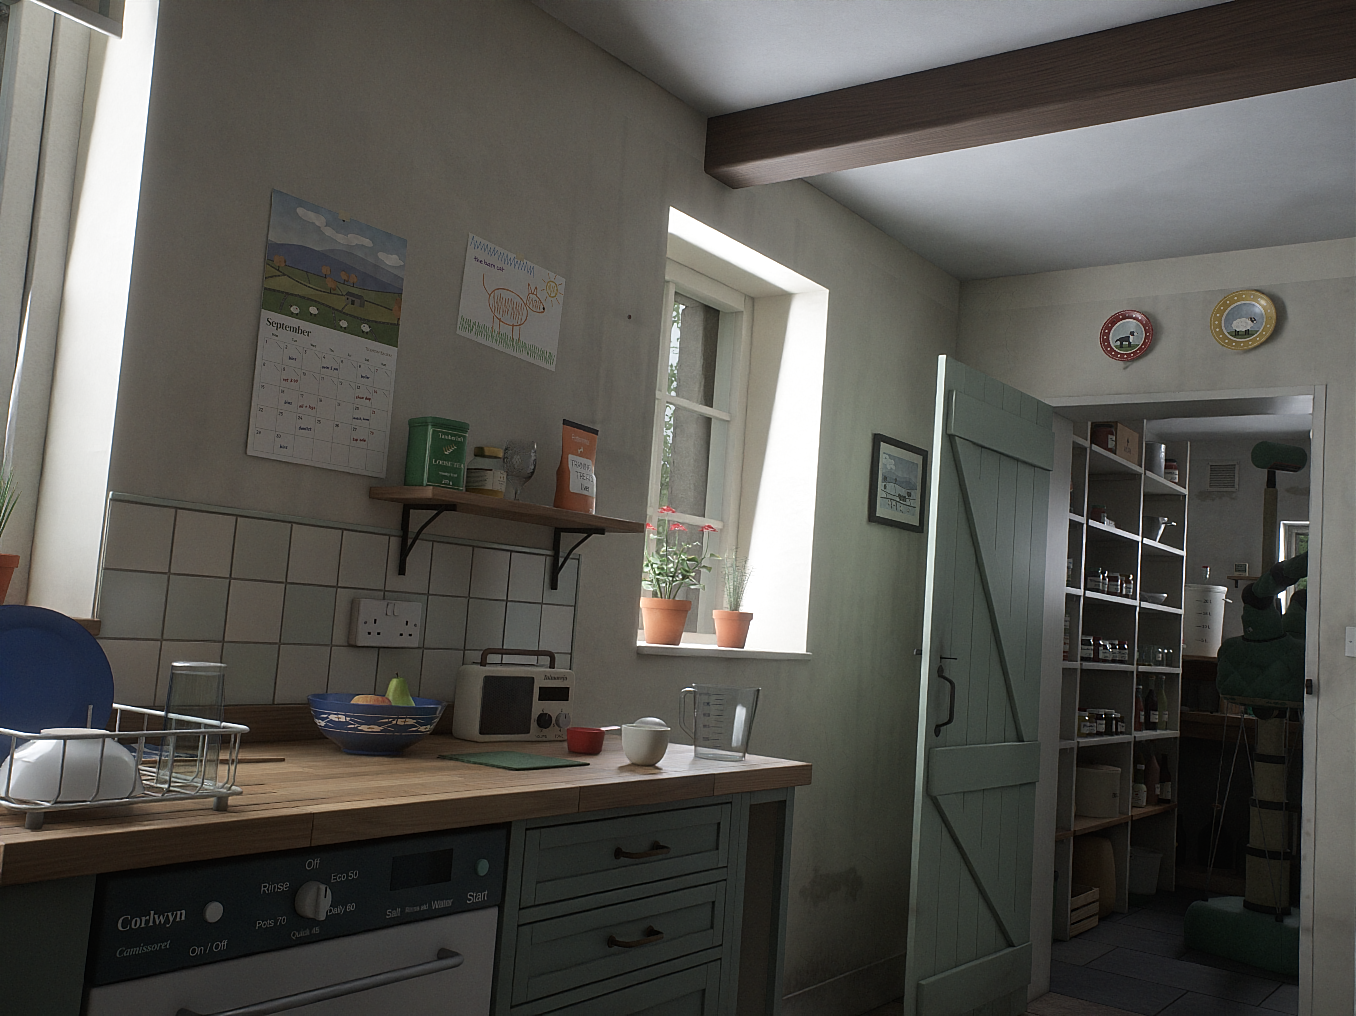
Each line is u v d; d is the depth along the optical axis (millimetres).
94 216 2039
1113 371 4141
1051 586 4333
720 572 3780
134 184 1979
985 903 3798
